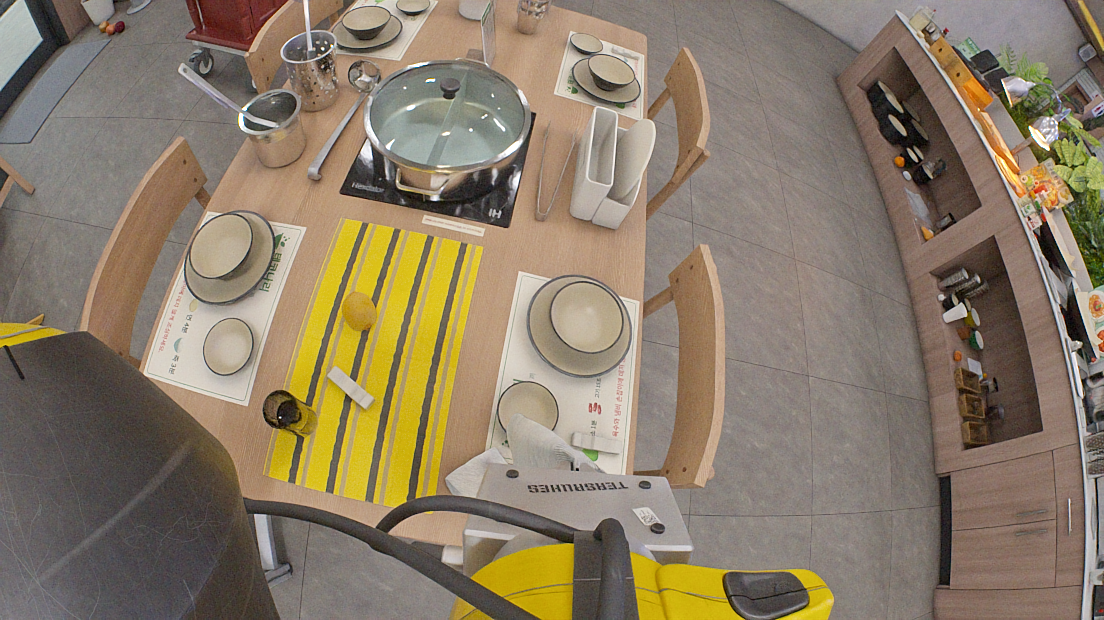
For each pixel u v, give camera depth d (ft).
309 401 1.743
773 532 4.756
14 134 2.894
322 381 1.791
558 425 2.056
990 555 4.411
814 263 6.628
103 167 3.615
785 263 6.381
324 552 3.373
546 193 2.506
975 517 4.944
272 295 1.839
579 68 2.955
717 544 4.512
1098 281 4.369
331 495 1.641
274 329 1.794
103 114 3.784
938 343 6.569
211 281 1.727
